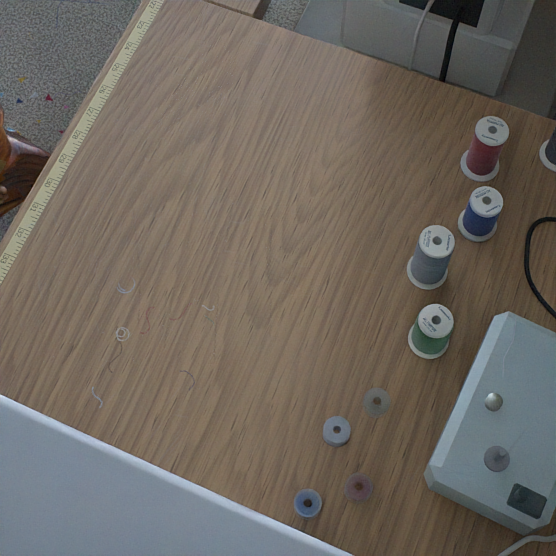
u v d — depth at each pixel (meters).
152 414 0.722
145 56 0.857
